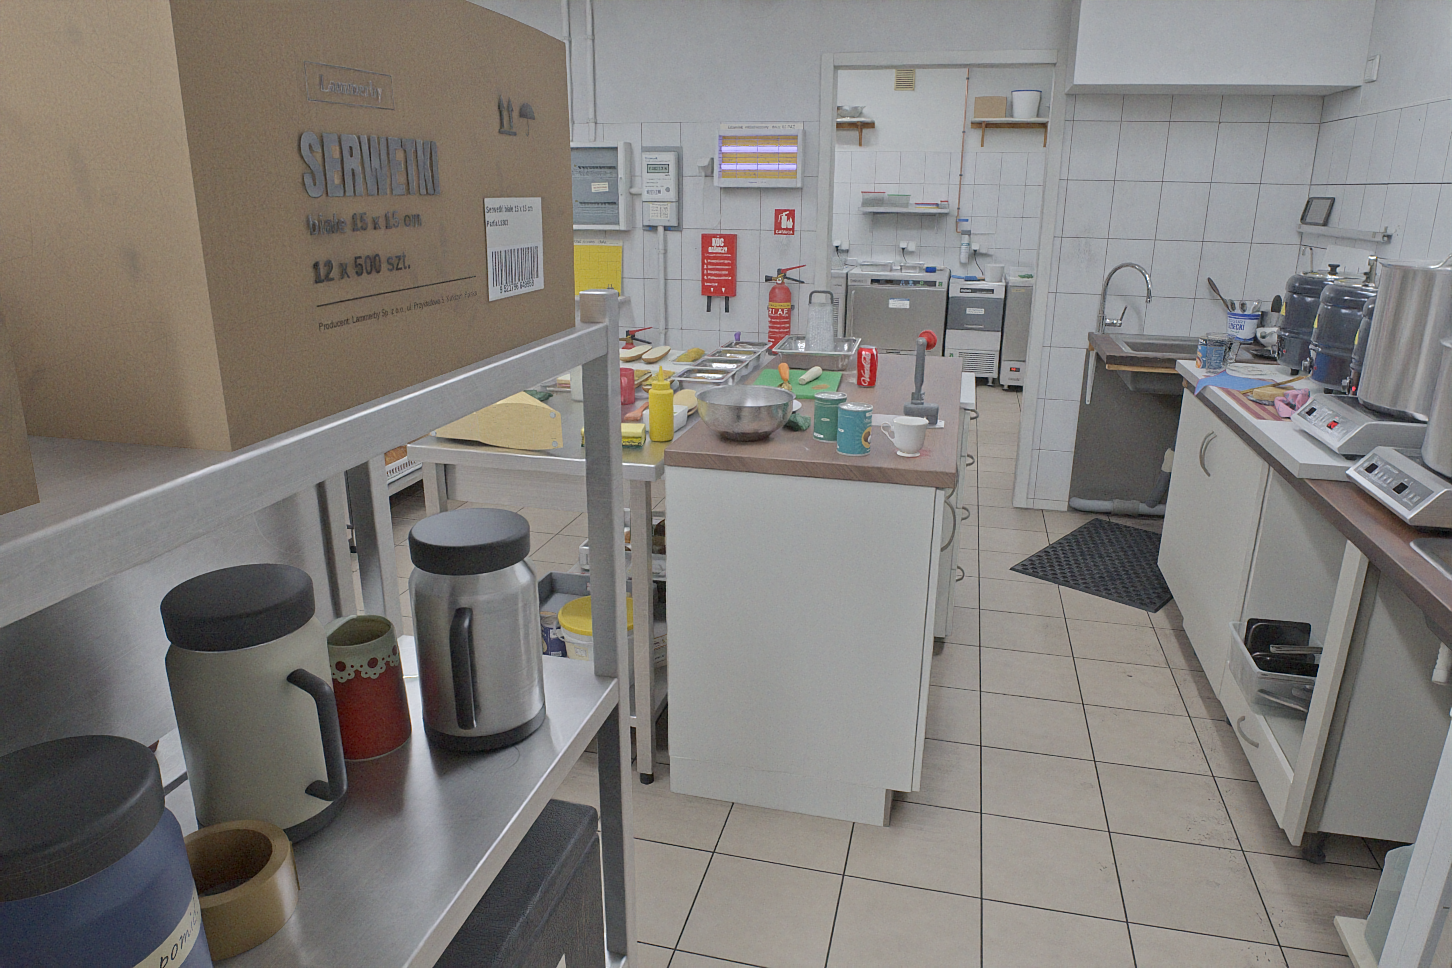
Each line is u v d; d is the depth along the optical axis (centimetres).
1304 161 383.5
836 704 219.2
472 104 67.2
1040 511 450.2
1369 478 197.3
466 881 73.3
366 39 54.6
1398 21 310.2
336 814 80.1
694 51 432.6
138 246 44.5
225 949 64.8
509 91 72.7
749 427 211.7
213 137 43.8
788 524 209.1
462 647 82.5
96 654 79.6
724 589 217.8
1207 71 349.3
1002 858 214.8
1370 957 169.8
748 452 209.1
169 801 82.0
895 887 205.7
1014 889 205.0
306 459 50.9
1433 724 192.6
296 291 50.5
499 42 70.6
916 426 203.0
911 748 217.6
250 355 47.6
